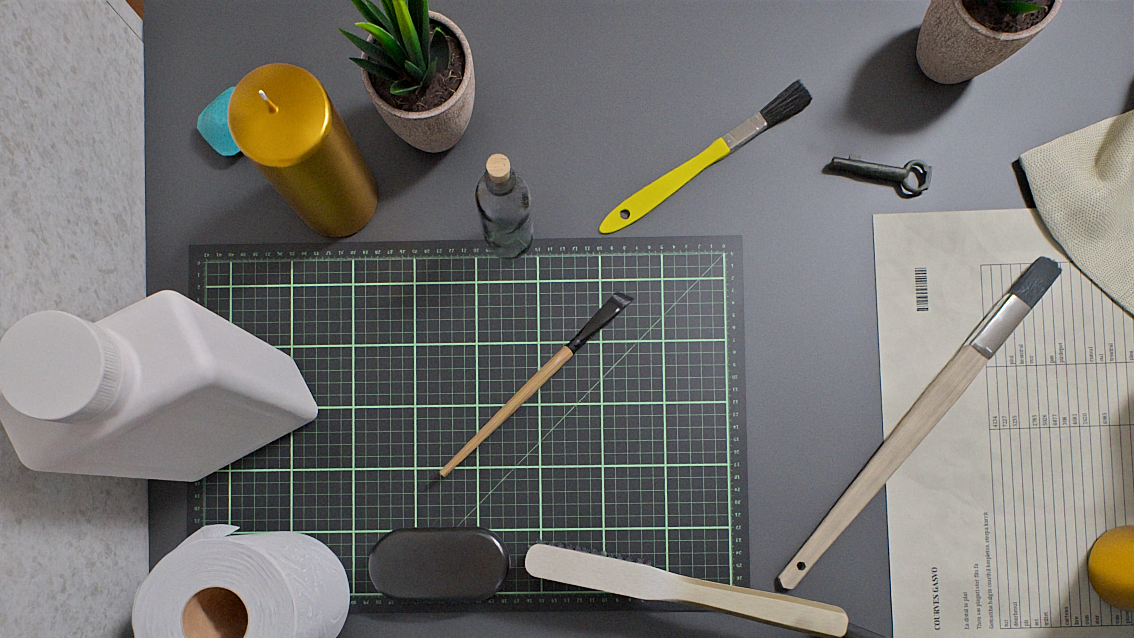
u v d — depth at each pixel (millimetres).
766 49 496
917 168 491
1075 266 486
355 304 492
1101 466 480
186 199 499
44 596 391
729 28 497
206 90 502
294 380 459
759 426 486
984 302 486
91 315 438
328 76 500
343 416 489
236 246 495
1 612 360
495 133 497
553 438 486
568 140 496
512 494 485
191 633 391
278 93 385
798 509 484
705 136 494
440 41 424
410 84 432
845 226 490
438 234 495
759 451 485
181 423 372
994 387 484
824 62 495
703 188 493
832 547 482
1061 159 476
